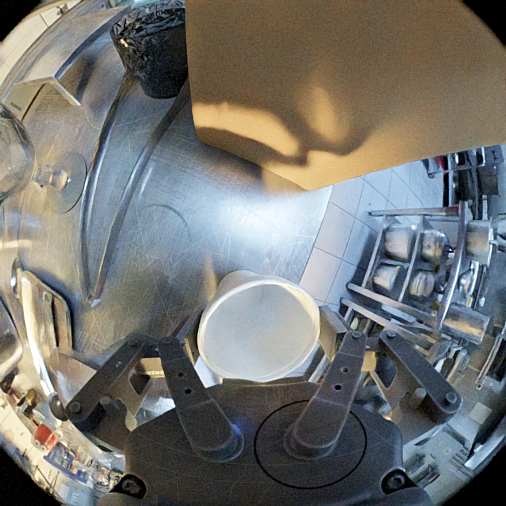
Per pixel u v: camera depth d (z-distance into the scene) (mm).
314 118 80
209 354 99
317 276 1198
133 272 159
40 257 125
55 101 99
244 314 180
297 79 58
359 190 1220
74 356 63
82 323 147
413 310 671
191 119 156
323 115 75
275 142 121
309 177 156
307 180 164
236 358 119
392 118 53
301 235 194
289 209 188
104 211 146
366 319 1138
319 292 1215
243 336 148
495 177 739
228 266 180
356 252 1259
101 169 140
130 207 153
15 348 85
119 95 112
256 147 138
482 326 270
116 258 154
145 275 163
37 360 110
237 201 176
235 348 129
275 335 140
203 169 166
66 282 139
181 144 158
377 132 67
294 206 189
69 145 123
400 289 926
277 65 53
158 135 140
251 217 180
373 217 1274
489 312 828
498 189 821
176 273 170
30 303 115
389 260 1120
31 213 116
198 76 68
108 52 107
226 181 172
